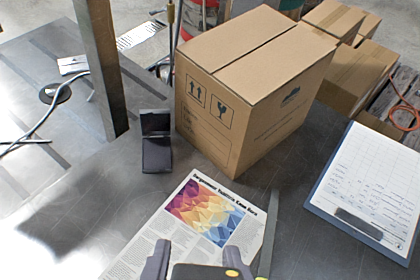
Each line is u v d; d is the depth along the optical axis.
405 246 0.695
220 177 0.762
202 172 0.766
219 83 0.604
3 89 1.107
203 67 0.616
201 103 0.682
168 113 0.726
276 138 0.793
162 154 0.772
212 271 0.150
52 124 1.037
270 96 0.600
